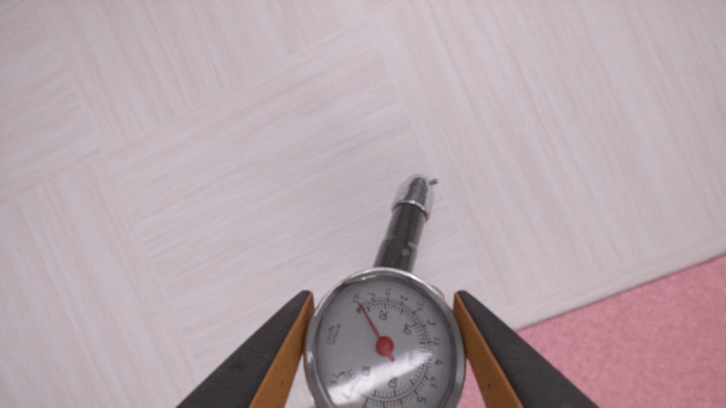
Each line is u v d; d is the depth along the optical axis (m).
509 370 0.064
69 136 0.202
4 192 0.209
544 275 0.175
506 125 0.173
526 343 0.073
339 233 0.186
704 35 0.161
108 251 0.202
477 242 0.178
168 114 0.194
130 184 0.199
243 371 0.065
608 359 0.170
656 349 0.167
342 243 0.186
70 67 0.200
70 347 0.208
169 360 0.201
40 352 0.211
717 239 0.165
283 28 0.184
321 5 0.181
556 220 0.173
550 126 0.171
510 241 0.176
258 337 0.077
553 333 0.173
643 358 0.168
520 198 0.174
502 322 0.082
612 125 0.168
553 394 0.056
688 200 0.165
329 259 0.187
